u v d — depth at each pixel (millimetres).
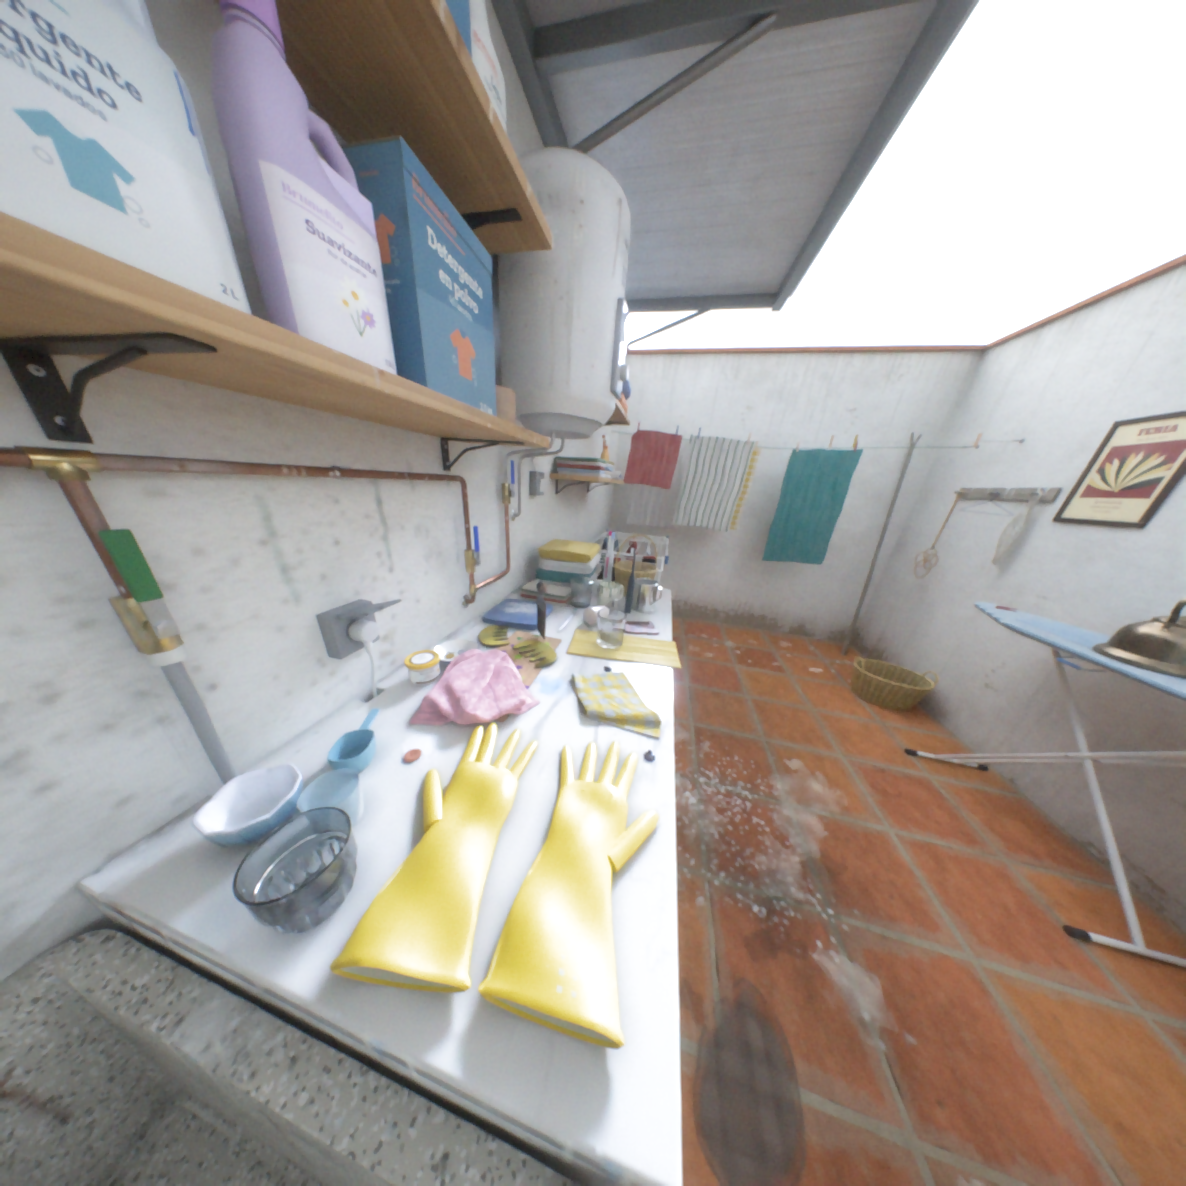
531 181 644
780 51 766
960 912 1105
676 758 1646
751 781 1547
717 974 920
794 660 2729
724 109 891
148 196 213
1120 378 1484
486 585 1047
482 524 967
